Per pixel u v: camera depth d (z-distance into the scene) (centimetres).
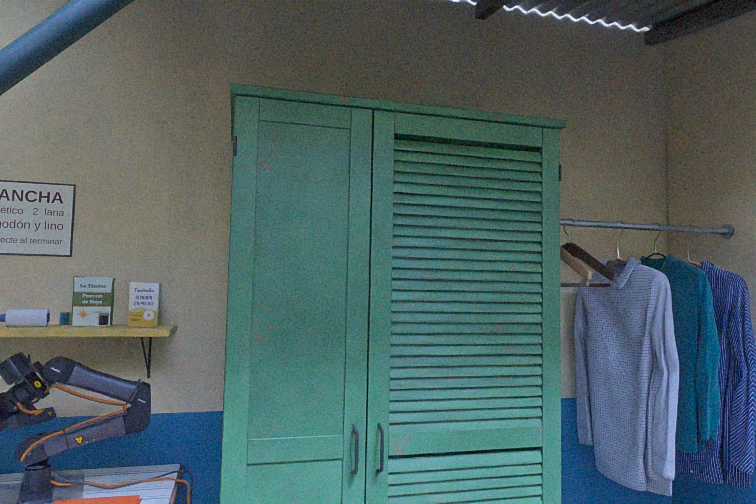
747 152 196.4
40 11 175.7
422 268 154.0
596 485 216.2
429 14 210.4
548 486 158.0
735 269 199.4
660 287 169.0
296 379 142.4
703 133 215.4
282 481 139.9
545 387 159.7
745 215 196.3
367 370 147.8
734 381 179.3
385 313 148.8
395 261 151.3
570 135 223.0
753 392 170.5
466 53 213.4
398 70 205.7
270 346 141.2
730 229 200.9
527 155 163.9
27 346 169.0
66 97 176.1
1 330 149.2
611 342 192.4
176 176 183.2
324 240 146.5
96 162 177.2
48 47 24.7
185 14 187.2
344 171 149.0
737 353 174.9
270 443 139.1
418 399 151.2
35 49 24.5
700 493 210.6
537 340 160.4
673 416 162.8
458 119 157.9
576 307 210.0
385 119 152.2
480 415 154.5
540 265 162.8
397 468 147.5
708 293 170.6
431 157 155.9
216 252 185.0
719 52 209.5
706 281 171.8
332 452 142.9
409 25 208.0
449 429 151.7
